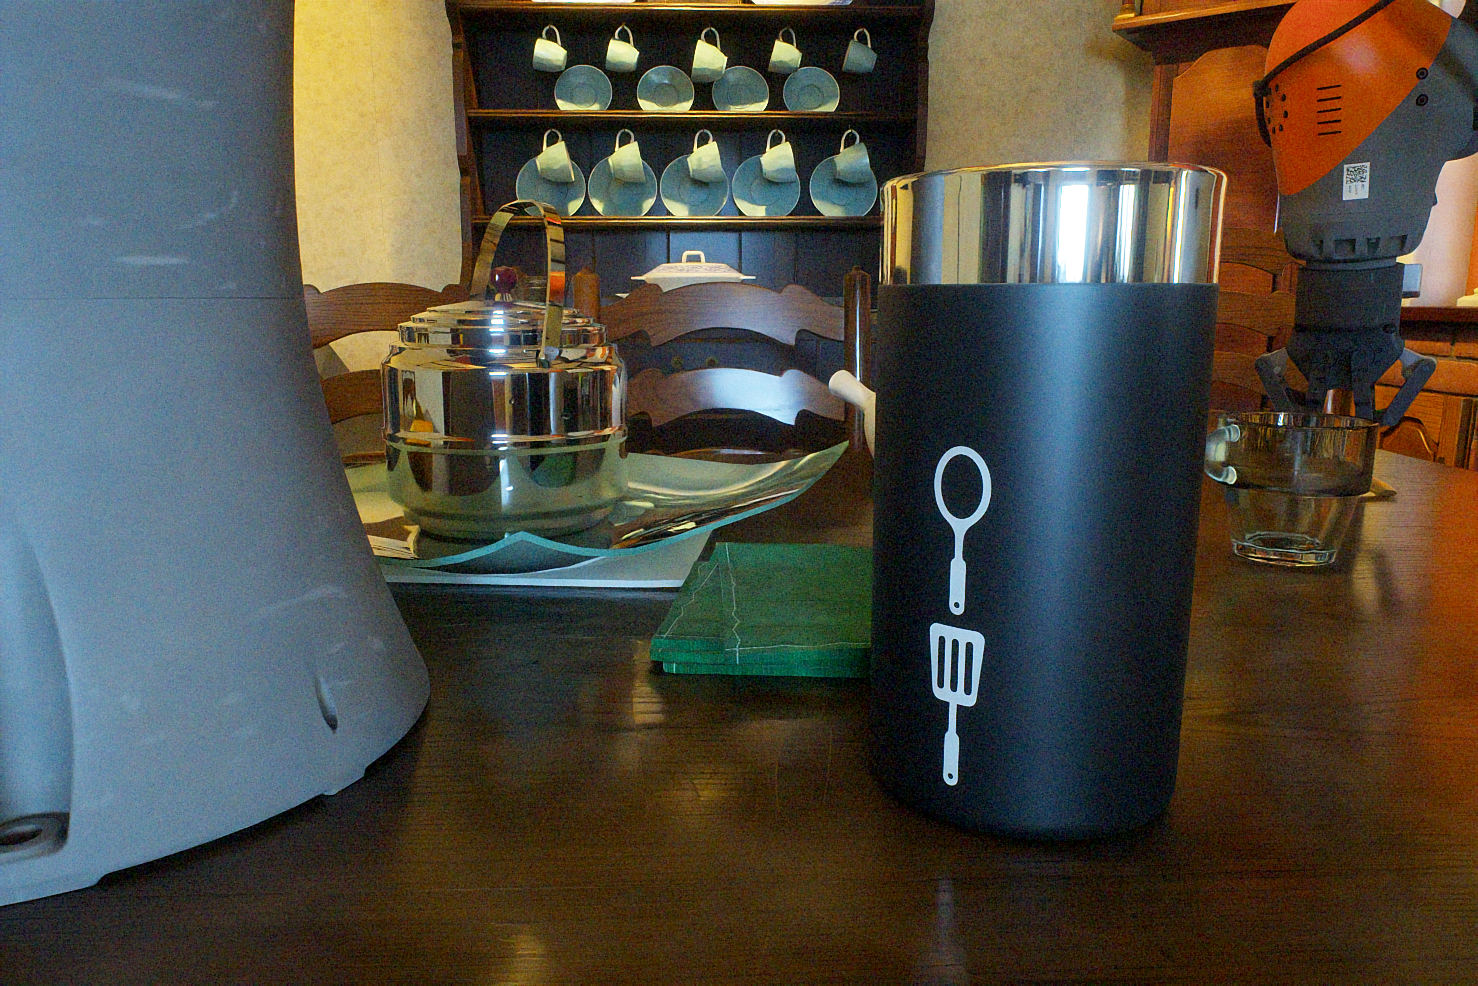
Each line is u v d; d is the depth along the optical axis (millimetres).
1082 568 283
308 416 361
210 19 298
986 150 2381
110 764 286
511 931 261
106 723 287
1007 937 258
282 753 319
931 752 310
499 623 507
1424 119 744
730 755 361
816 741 372
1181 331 278
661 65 2280
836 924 264
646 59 2276
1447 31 736
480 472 604
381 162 2321
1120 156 2398
